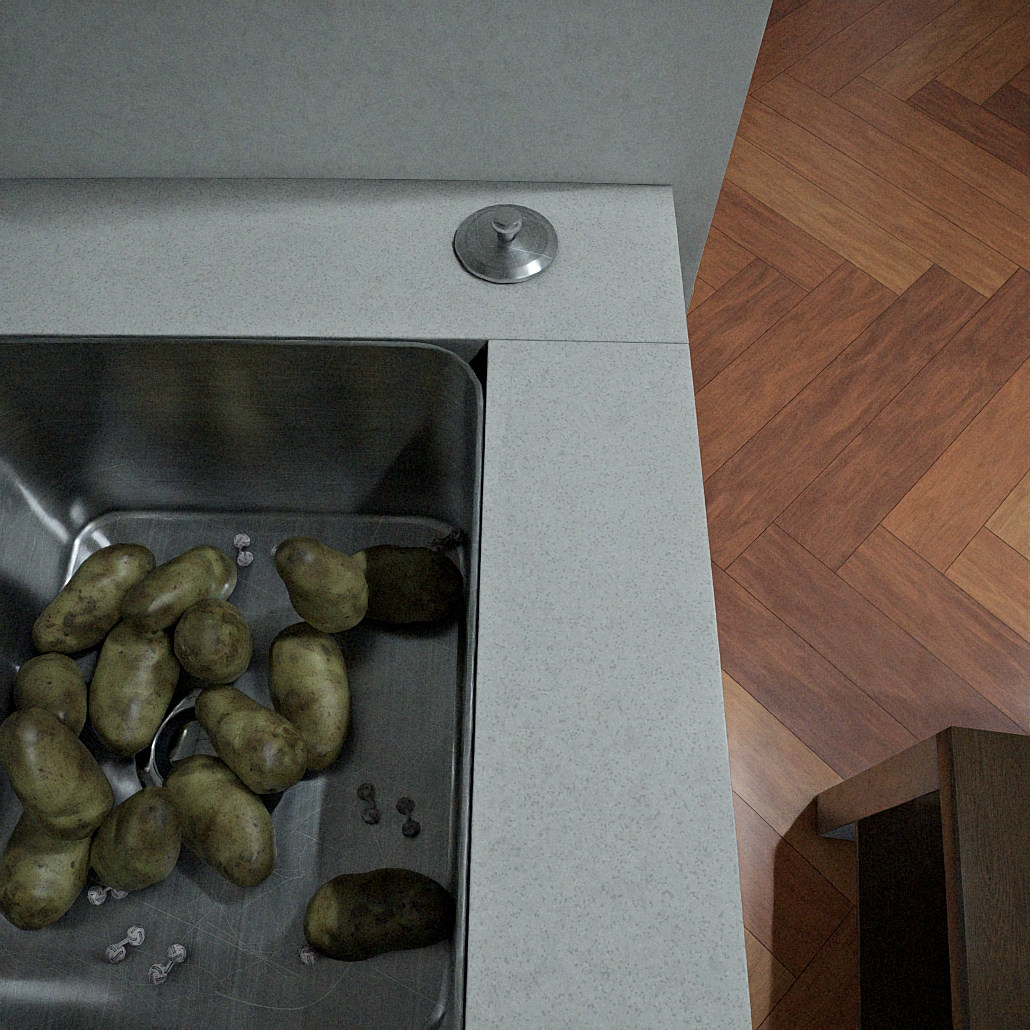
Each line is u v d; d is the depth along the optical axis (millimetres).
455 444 605
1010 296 1736
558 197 592
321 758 596
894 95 2023
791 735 1319
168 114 551
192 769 571
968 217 1838
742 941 381
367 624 670
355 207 585
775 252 1778
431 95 539
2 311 540
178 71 523
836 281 1744
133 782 612
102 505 699
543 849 398
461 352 547
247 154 580
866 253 1782
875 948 1037
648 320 543
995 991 770
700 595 458
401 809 597
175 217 579
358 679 650
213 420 603
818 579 1440
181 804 563
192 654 561
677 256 568
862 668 1370
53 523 669
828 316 1701
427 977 558
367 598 611
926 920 1052
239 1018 545
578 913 386
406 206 586
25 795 498
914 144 1943
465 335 535
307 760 596
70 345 535
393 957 563
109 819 547
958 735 880
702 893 390
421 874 552
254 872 543
